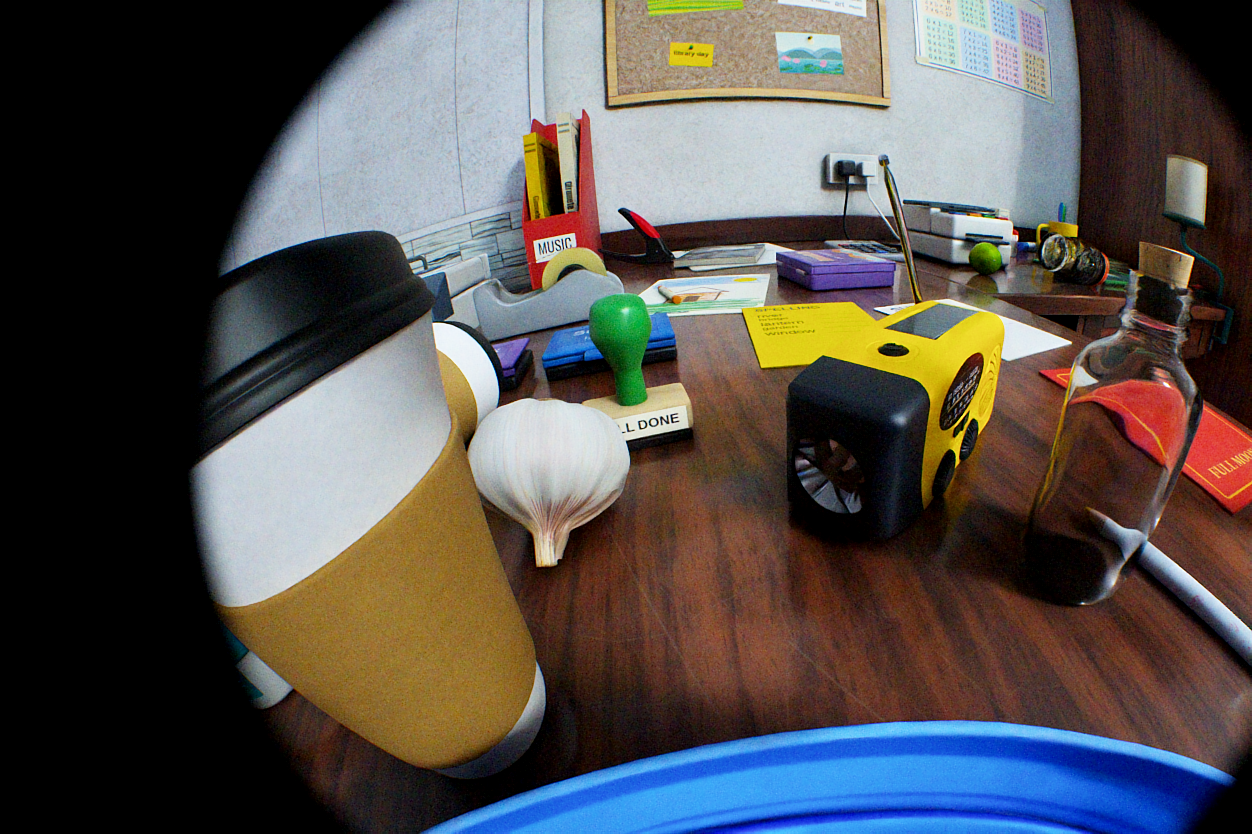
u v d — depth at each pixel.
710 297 0.451
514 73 0.609
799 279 0.490
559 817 0.052
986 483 0.164
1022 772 0.057
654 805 0.058
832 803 0.064
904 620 0.114
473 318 0.661
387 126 0.560
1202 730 0.061
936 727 0.057
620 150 0.773
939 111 0.864
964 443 0.167
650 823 0.058
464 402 0.182
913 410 0.113
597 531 0.150
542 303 0.383
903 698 0.093
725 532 0.149
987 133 0.913
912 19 0.722
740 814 0.063
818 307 0.390
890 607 0.118
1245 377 0.654
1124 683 0.083
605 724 0.089
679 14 0.632
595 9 0.586
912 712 0.090
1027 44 0.774
